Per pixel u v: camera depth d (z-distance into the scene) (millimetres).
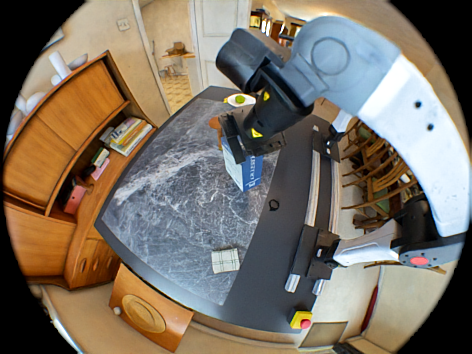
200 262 364
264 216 452
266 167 547
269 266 370
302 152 606
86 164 510
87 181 489
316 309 722
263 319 273
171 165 526
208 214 443
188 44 1912
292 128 690
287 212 462
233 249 382
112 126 628
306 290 322
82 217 387
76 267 252
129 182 474
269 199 483
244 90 119
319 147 588
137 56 497
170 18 1210
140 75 633
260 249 398
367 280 786
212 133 624
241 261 375
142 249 357
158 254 358
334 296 768
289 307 293
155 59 2387
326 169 570
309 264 337
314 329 591
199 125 650
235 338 576
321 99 2582
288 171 547
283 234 424
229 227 427
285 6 1413
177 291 306
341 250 216
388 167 764
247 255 387
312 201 455
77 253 286
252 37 67
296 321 229
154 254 356
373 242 125
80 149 331
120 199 433
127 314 321
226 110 726
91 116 336
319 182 532
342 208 1219
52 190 209
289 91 93
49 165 179
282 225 439
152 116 997
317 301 767
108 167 547
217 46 849
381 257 106
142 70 619
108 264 508
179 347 325
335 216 428
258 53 74
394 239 80
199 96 813
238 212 453
